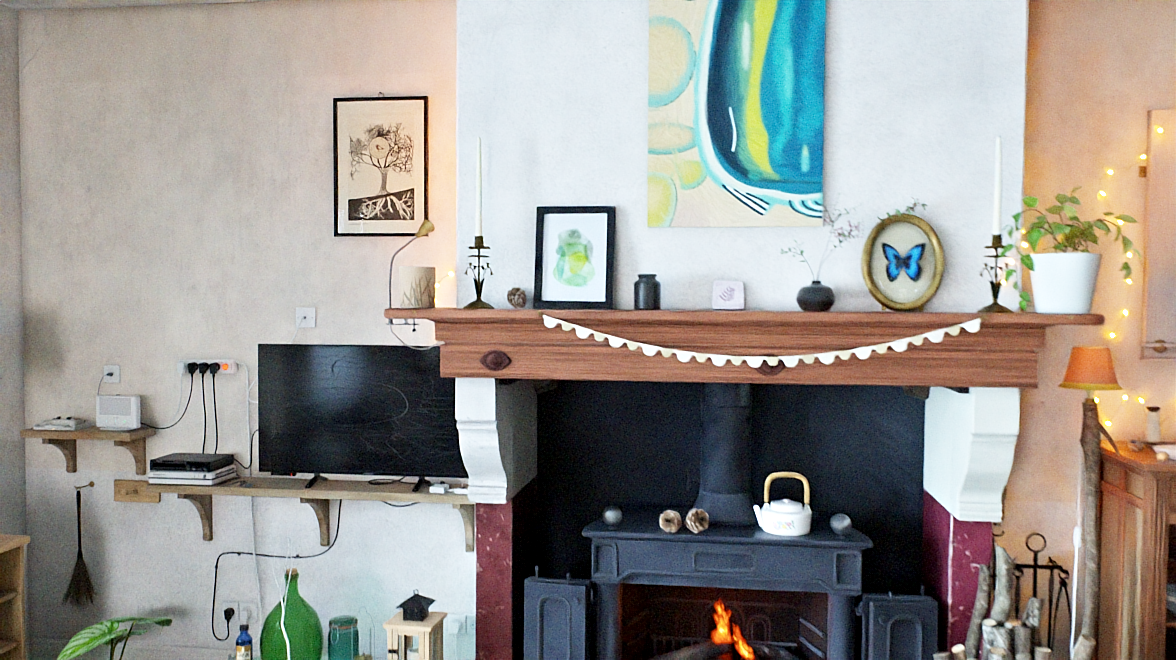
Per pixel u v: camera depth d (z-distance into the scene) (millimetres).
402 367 3709
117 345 4011
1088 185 3463
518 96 3030
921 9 2853
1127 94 3434
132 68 3955
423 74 3787
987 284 2857
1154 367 3456
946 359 2821
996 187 2752
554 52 3009
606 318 2859
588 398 3742
